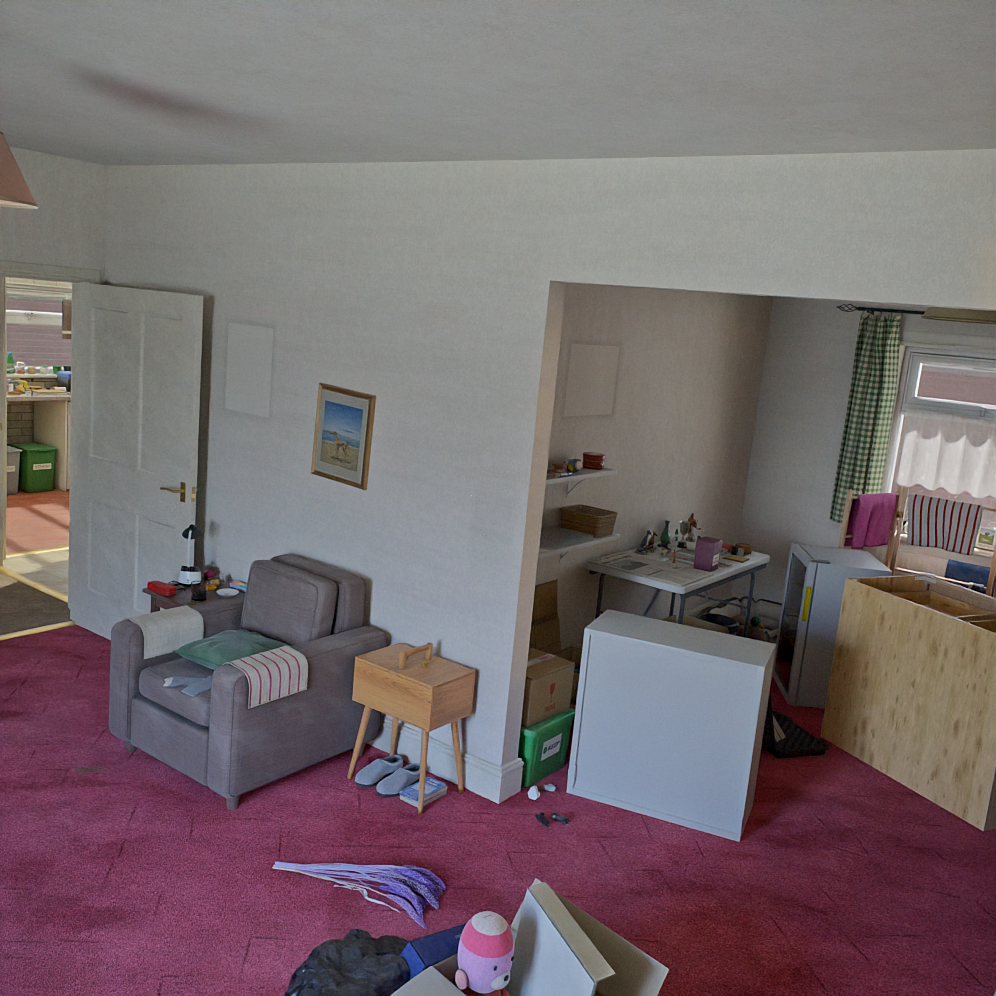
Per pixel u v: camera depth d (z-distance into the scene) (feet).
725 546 20.042
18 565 22.823
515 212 12.814
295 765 13.561
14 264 17.068
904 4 5.734
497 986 8.484
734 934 11.389
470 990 8.650
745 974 10.707
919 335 21.102
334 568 15.083
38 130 14.434
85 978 9.726
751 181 10.898
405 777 13.940
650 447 19.504
